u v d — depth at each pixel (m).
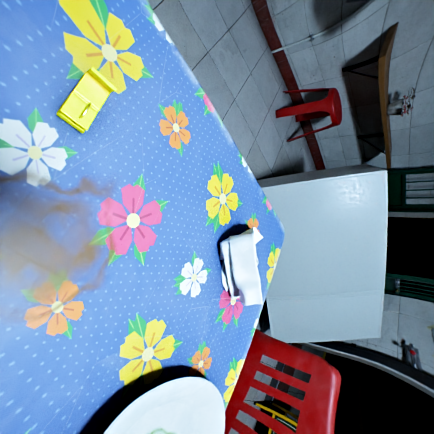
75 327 0.177
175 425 0.250
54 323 0.165
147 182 0.223
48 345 0.162
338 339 1.646
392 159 2.281
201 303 0.286
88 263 0.185
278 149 2.066
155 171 0.230
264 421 0.678
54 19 0.161
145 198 0.222
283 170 2.156
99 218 0.191
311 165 2.696
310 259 1.516
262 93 1.833
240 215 0.342
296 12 1.642
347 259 1.466
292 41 1.803
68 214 0.172
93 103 0.170
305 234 1.475
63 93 0.164
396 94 1.806
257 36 1.766
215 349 0.309
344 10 1.561
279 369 2.276
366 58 1.697
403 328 1.856
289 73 2.042
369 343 1.918
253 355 0.818
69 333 0.173
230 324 0.332
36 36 0.154
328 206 1.397
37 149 0.154
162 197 0.237
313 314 1.628
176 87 0.245
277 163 2.062
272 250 0.420
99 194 0.190
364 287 1.494
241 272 0.299
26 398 0.157
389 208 2.556
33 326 0.155
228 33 1.494
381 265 1.429
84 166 0.180
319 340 1.680
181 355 0.264
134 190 0.214
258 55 1.780
